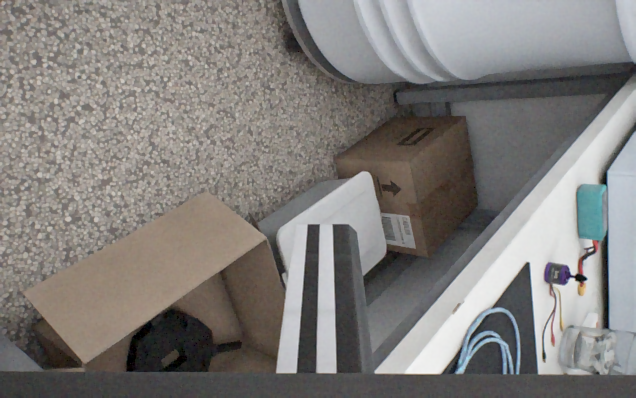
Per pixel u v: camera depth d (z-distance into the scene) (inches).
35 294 32.44
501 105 60.18
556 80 51.45
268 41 48.85
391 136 58.74
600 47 33.67
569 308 29.60
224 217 40.07
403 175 52.15
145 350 42.15
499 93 55.59
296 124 52.73
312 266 4.05
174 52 41.66
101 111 37.77
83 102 36.75
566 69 53.71
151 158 41.12
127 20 38.51
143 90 40.02
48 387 2.32
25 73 33.81
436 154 54.32
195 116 43.74
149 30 39.88
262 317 45.89
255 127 48.75
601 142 30.99
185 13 42.03
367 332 3.37
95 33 36.87
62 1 35.03
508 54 37.52
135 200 40.47
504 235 22.73
